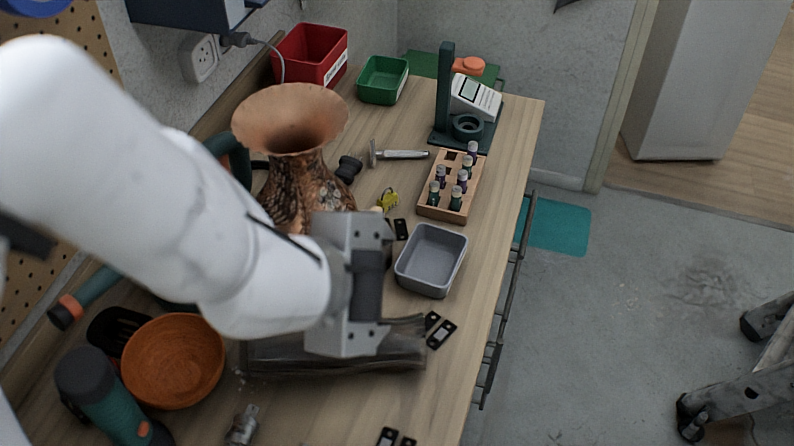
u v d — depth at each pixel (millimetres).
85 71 249
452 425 651
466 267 805
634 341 1730
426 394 677
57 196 249
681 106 2042
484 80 1805
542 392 1620
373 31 1698
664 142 2165
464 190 869
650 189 2176
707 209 2106
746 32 1819
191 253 327
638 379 1643
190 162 326
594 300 1833
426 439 640
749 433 1515
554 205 2104
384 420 655
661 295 1845
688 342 1724
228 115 999
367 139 983
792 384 1196
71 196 254
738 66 1918
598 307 1815
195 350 692
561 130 2007
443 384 686
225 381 683
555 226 2036
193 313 747
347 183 904
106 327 721
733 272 1908
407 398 674
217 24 686
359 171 923
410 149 967
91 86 249
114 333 716
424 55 1896
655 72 2030
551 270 1913
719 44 1854
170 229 309
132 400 546
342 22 1448
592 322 1777
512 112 1038
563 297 1841
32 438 619
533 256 1952
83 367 479
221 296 410
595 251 1969
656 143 2167
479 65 879
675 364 1674
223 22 682
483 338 729
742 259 1946
